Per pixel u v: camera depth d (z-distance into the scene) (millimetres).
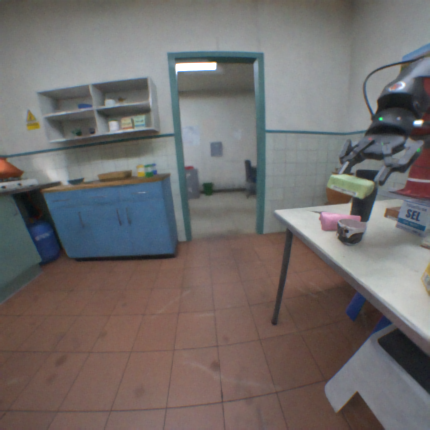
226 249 1788
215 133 4030
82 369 681
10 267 1101
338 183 245
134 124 1546
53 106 1346
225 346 803
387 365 356
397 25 1013
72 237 1454
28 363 684
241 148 4201
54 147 1537
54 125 1366
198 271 1454
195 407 558
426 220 386
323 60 1479
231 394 595
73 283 1289
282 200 1955
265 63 1464
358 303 817
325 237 465
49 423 491
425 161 634
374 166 1432
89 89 1287
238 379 648
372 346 403
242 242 1909
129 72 1393
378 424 443
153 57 1371
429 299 220
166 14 1257
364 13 1232
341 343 737
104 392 600
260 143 1716
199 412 542
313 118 1675
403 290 247
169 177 1717
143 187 1368
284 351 746
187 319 980
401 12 966
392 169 236
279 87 1549
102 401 569
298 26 1361
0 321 899
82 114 1350
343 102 1635
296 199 1967
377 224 512
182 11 1259
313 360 685
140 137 1598
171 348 801
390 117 249
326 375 617
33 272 1331
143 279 1360
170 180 1762
